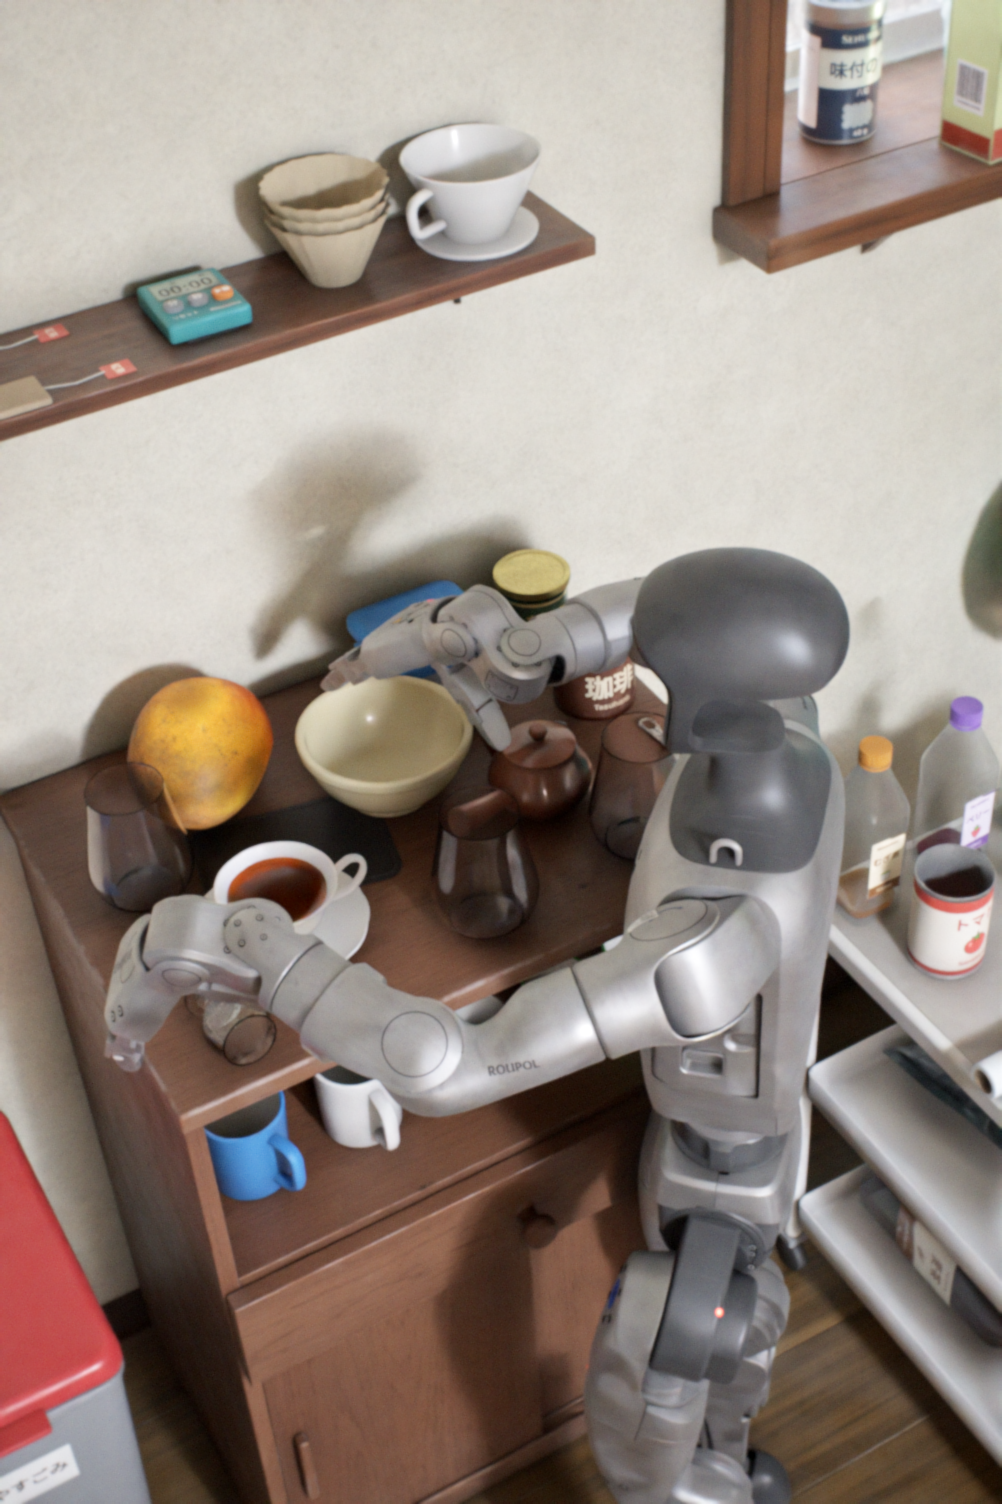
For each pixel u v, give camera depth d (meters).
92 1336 1.782
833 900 1.441
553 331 1.917
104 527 1.788
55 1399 1.752
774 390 2.106
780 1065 1.445
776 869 1.357
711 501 2.150
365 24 1.646
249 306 1.612
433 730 1.870
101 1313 1.807
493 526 2.015
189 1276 1.938
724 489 2.150
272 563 1.903
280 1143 1.789
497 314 1.874
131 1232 2.256
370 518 1.932
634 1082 1.926
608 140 1.828
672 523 2.139
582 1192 1.936
